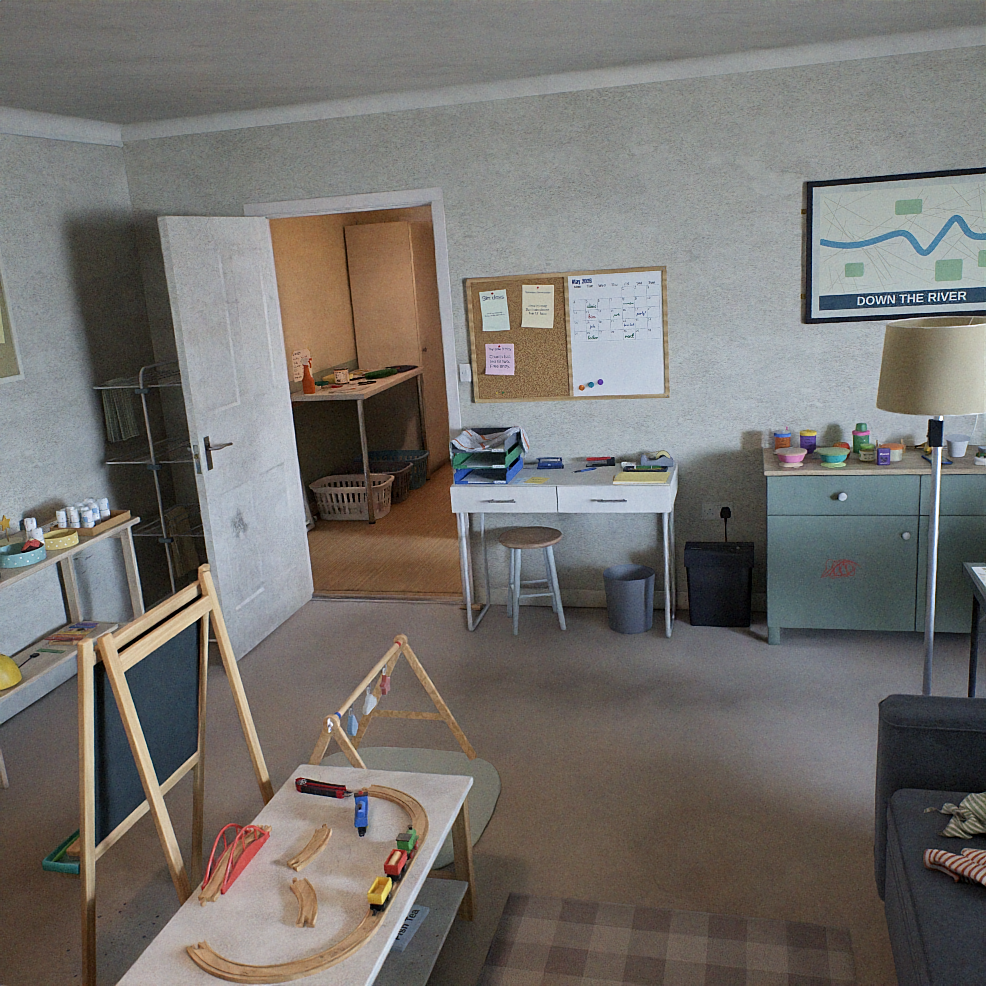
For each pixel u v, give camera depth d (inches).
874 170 165.20
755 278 174.30
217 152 193.33
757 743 141.42
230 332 180.85
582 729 149.10
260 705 164.99
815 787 129.48
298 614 205.34
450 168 182.77
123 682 89.85
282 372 200.55
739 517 185.89
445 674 171.61
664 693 158.66
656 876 114.07
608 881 113.82
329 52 139.12
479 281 186.03
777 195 169.94
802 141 166.82
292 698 166.71
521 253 183.49
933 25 152.73
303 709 162.39
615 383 184.74
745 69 166.10
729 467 183.96
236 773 143.78
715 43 154.30
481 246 185.03
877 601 166.18
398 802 101.68
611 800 129.96
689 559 180.45
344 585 221.02
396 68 155.50
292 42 130.76
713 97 168.53
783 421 179.37
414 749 145.73
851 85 162.84
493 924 108.09
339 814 101.05
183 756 109.15
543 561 198.11
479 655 178.42
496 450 177.65
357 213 314.98
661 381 182.50
